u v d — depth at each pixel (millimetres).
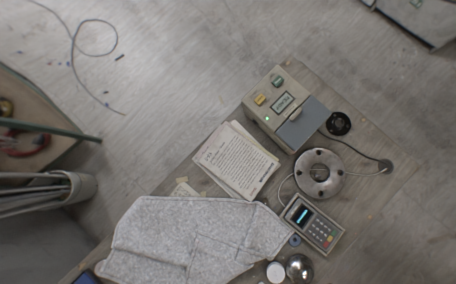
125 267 710
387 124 1701
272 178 739
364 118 757
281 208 723
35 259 1361
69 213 1693
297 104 643
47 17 1946
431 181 1625
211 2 1923
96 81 1852
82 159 1754
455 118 1689
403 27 1798
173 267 700
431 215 1591
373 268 1552
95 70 1868
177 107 1789
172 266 700
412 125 1692
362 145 744
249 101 650
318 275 688
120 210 1681
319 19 1858
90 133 1784
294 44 1832
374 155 737
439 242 1566
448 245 1563
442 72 1746
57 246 1464
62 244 1489
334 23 1847
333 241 663
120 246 706
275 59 1819
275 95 649
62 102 1834
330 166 723
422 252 1559
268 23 1871
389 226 1589
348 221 709
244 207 720
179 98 1800
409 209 1601
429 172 1635
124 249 708
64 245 1492
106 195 1702
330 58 1801
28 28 1932
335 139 745
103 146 1763
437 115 1697
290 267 662
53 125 1593
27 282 1285
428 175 1632
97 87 1843
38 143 1517
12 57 1897
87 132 1786
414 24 1668
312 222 673
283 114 639
